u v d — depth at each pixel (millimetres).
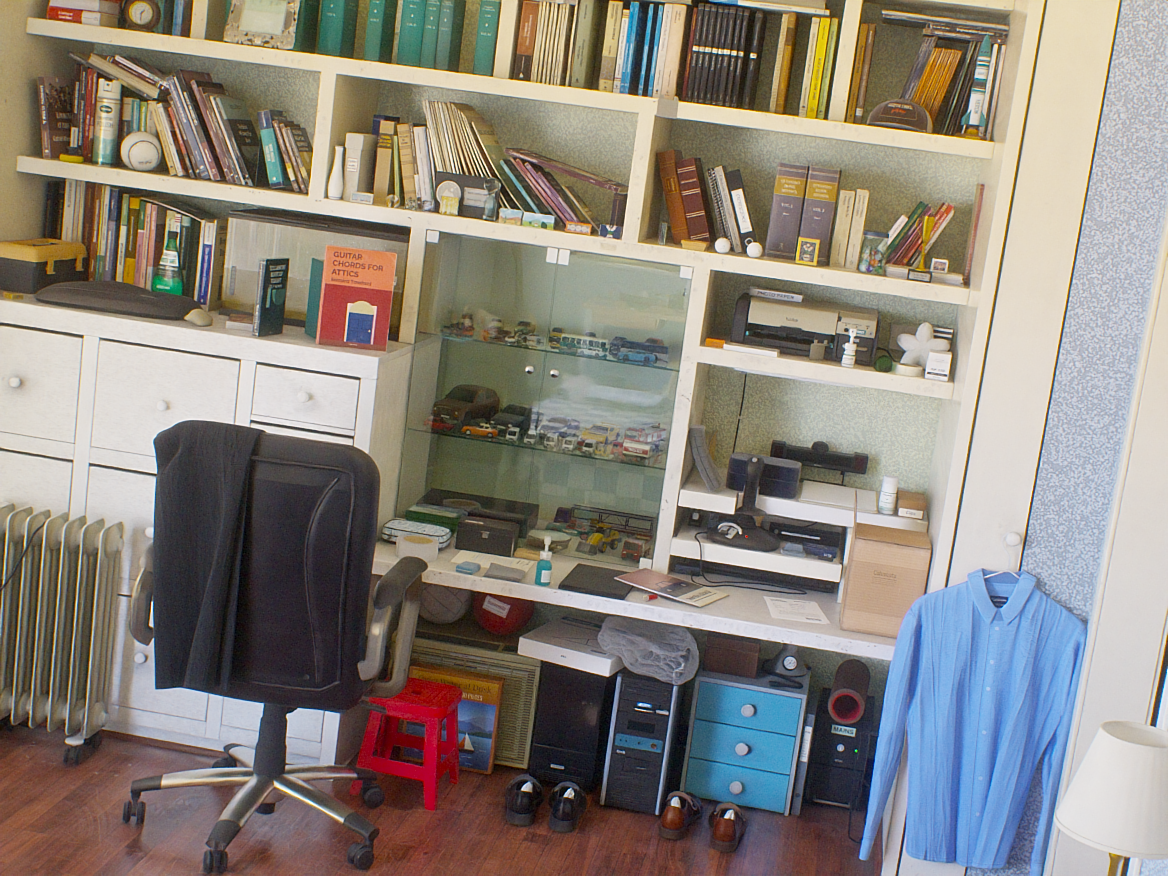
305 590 4153
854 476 5388
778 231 5000
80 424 4880
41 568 4752
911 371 4892
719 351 4930
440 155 5068
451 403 5278
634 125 5326
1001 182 4355
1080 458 4428
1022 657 4474
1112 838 2866
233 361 4781
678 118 4927
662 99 4845
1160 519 4253
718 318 5377
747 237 5021
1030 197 4350
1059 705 4493
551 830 4791
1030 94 4308
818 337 5001
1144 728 2986
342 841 4544
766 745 5099
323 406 4761
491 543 5010
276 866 4348
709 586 4976
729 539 4972
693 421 5144
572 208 5037
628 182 5355
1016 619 4471
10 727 4962
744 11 4951
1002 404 4438
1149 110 4273
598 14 5113
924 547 4643
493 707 5097
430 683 4996
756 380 5389
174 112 5140
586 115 5344
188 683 4120
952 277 4862
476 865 4506
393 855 4500
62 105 5240
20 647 4817
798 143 5259
